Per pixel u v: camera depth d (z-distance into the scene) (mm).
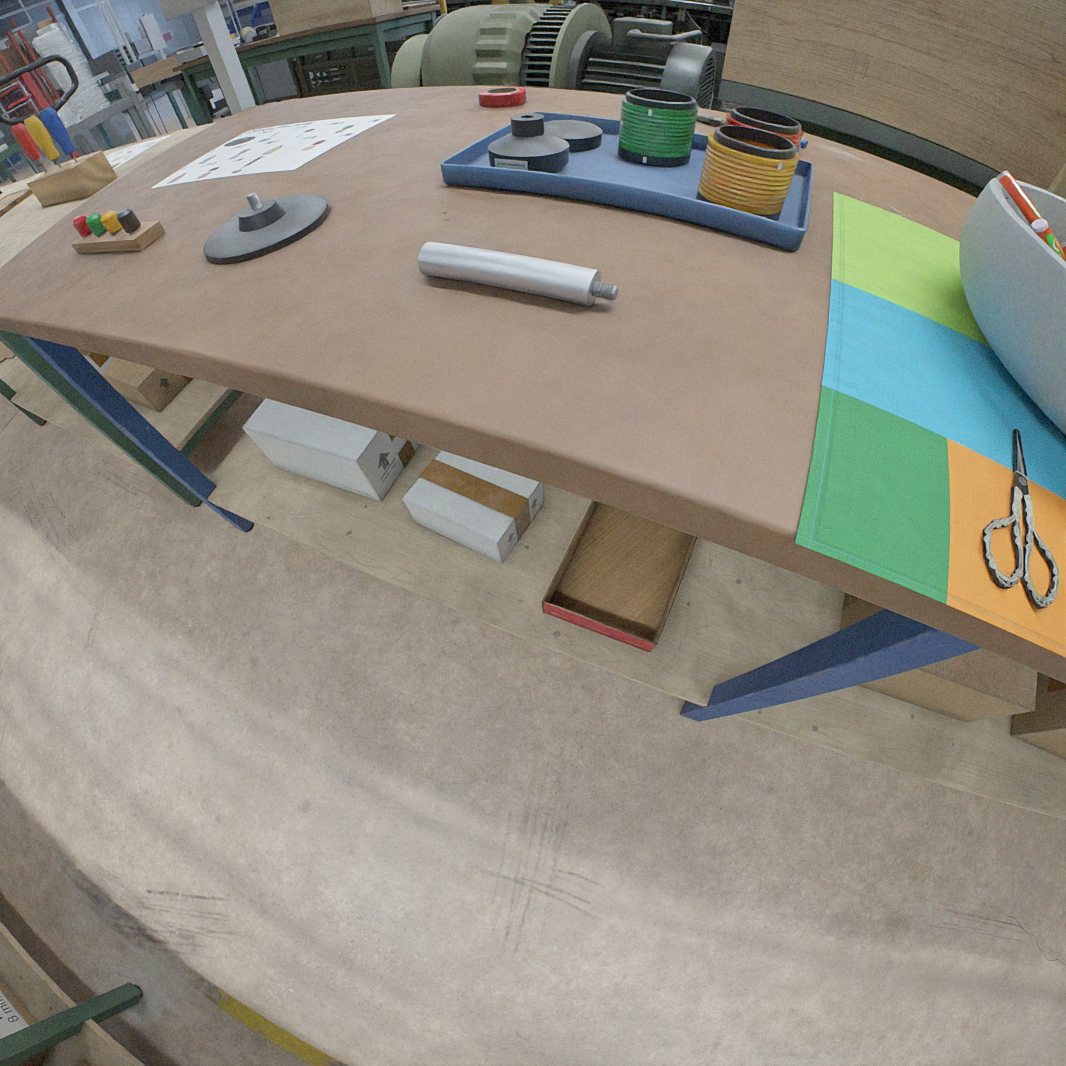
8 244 535
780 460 212
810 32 350
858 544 191
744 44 402
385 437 891
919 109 374
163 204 411
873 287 277
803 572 216
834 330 253
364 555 924
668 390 231
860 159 417
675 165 355
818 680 451
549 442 218
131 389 1059
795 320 257
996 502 199
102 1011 535
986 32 245
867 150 489
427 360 245
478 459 249
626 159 364
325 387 242
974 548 188
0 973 496
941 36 277
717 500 203
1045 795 645
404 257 294
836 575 206
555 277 246
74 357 576
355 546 933
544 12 591
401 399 233
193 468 927
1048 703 644
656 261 283
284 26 1577
